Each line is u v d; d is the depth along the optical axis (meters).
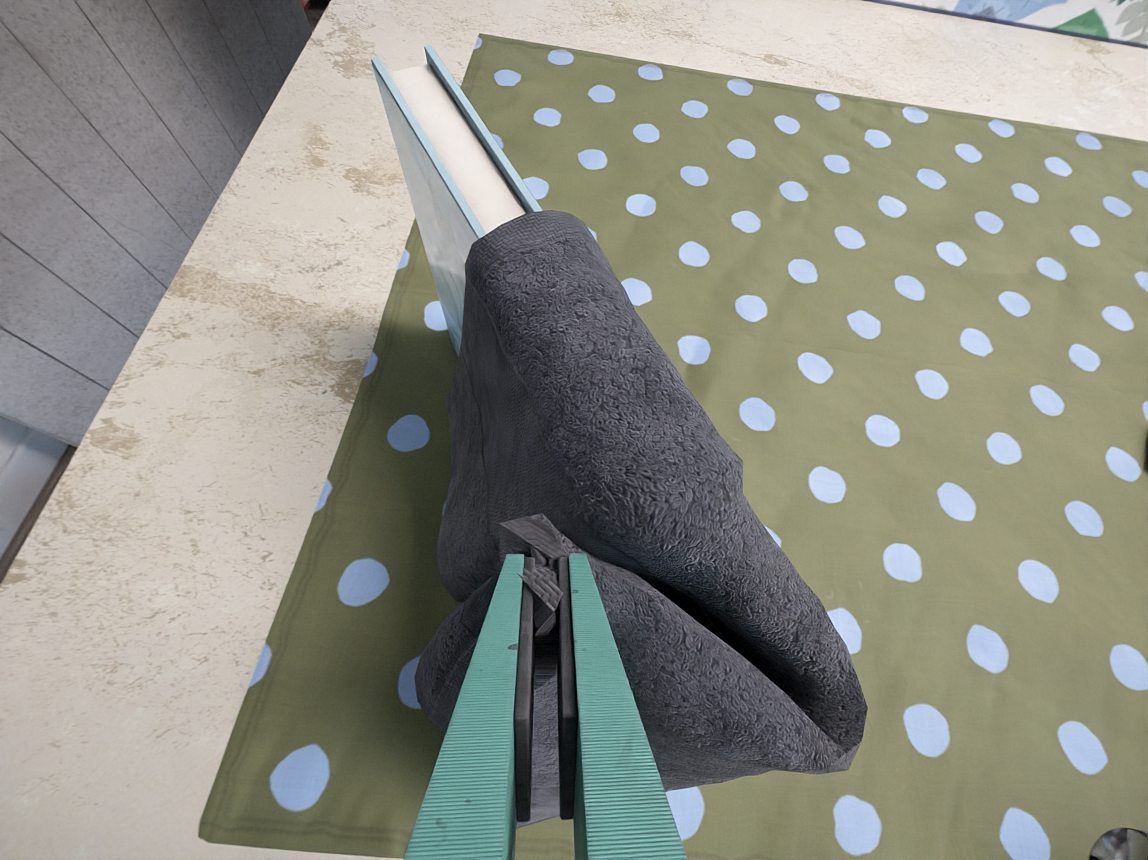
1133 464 0.285
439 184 0.128
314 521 0.232
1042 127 0.409
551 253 0.108
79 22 0.640
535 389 0.104
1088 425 0.293
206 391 0.254
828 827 0.202
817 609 0.102
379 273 0.293
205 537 0.226
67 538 0.220
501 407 0.119
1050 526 0.265
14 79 0.595
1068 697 0.230
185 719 0.198
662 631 0.098
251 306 0.276
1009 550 0.257
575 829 0.067
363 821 0.189
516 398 0.110
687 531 0.091
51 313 0.702
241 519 0.230
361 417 0.255
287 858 0.183
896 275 0.328
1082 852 0.206
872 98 0.405
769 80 0.403
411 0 0.404
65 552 0.218
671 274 0.311
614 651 0.071
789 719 0.098
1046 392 0.300
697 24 0.426
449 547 0.138
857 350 0.300
